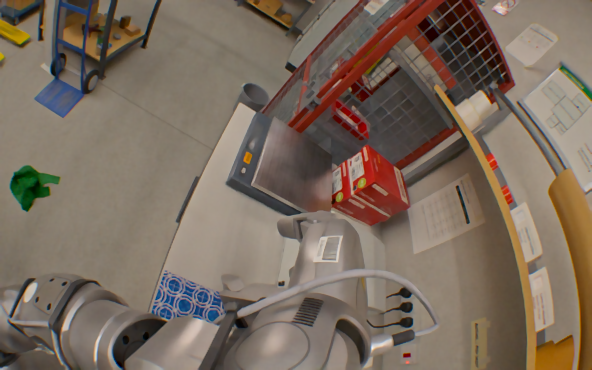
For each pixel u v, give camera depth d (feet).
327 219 0.597
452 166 2.459
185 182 4.886
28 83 2.786
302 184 2.238
